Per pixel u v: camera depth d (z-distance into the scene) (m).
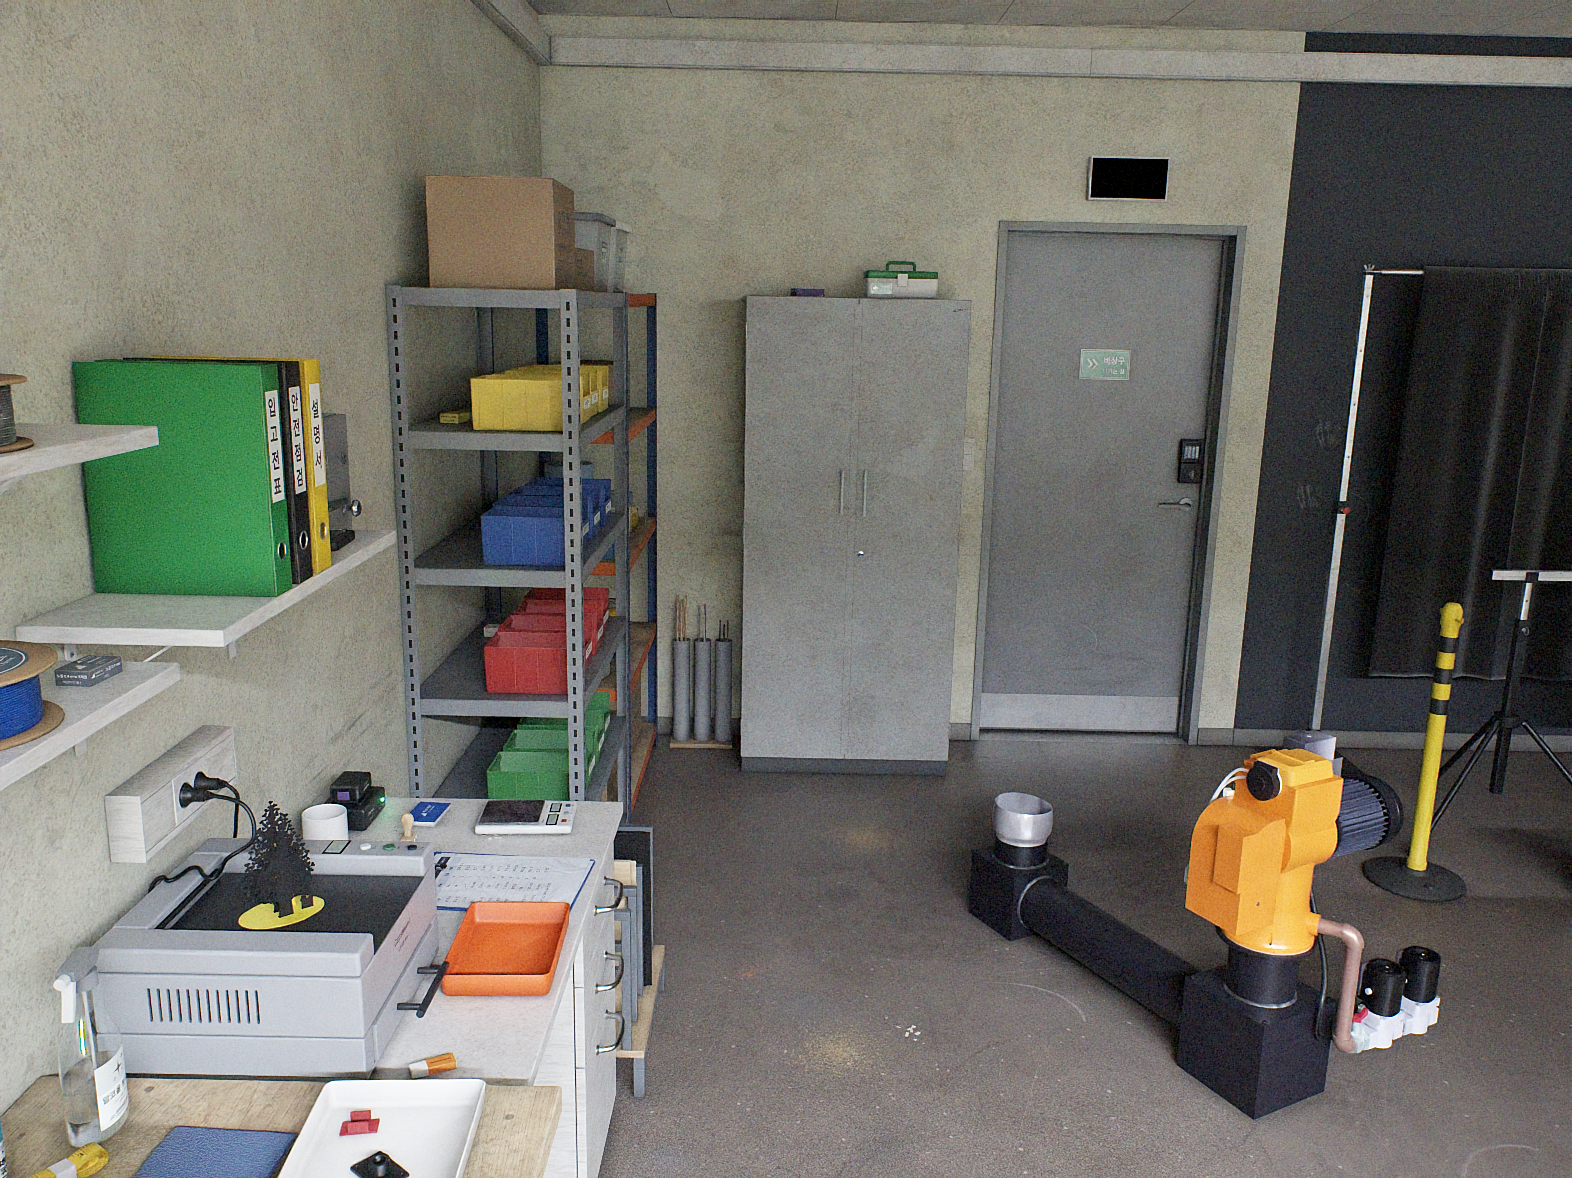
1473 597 4.921
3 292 1.532
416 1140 1.523
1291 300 4.888
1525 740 5.276
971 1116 2.835
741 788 4.708
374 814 2.557
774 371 4.505
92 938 1.761
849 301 4.451
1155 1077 2.993
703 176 4.790
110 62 1.761
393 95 3.004
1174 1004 3.091
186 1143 1.504
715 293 4.886
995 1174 2.648
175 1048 1.692
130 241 1.824
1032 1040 3.133
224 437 1.687
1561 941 3.687
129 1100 1.591
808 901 3.834
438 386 3.440
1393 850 4.287
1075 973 3.453
